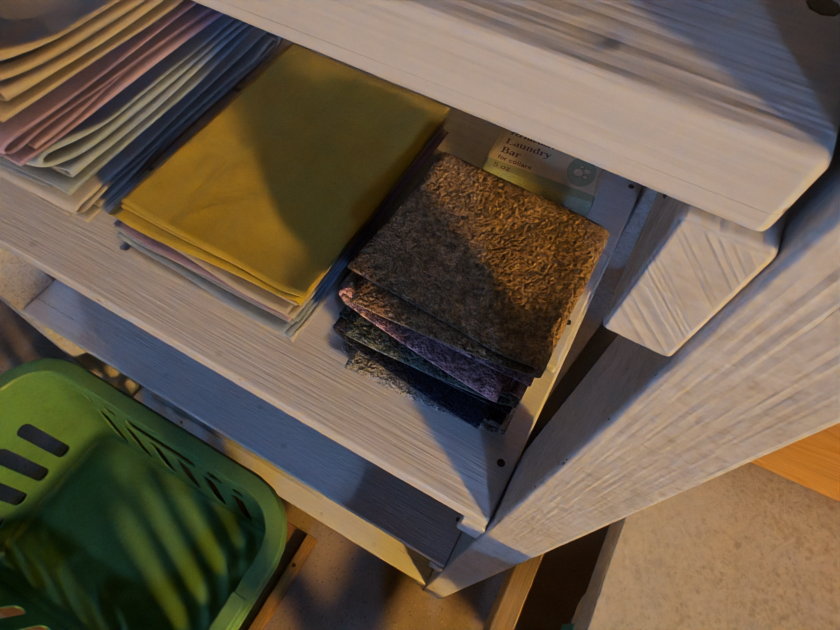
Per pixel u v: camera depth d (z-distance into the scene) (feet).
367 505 2.306
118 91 1.503
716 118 0.286
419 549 2.230
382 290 1.183
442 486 1.272
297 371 1.398
